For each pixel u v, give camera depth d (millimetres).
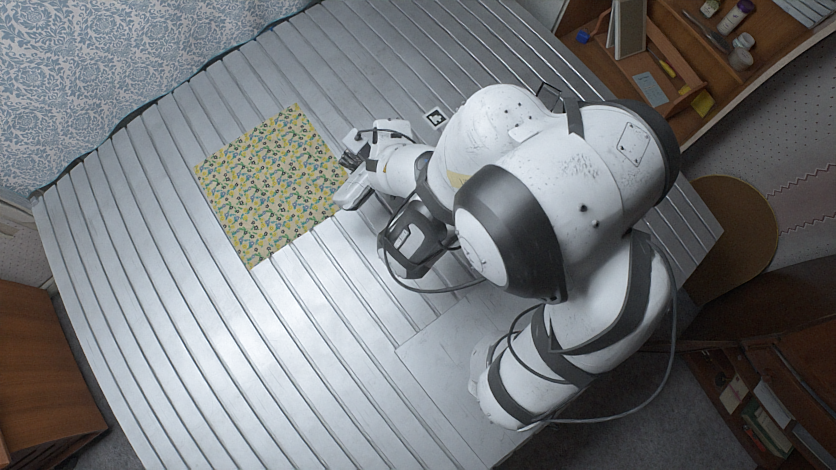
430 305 972
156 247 972
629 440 1668
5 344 1183
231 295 947
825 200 1176
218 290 949
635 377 1756
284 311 943
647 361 1779
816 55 991
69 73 818
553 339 415
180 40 987
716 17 1308
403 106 1106
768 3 1150
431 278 978
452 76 1141
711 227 1045
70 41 766
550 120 385
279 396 887
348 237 1011
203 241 988
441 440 873
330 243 993
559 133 330
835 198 1147
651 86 1513
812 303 1106
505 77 1148
